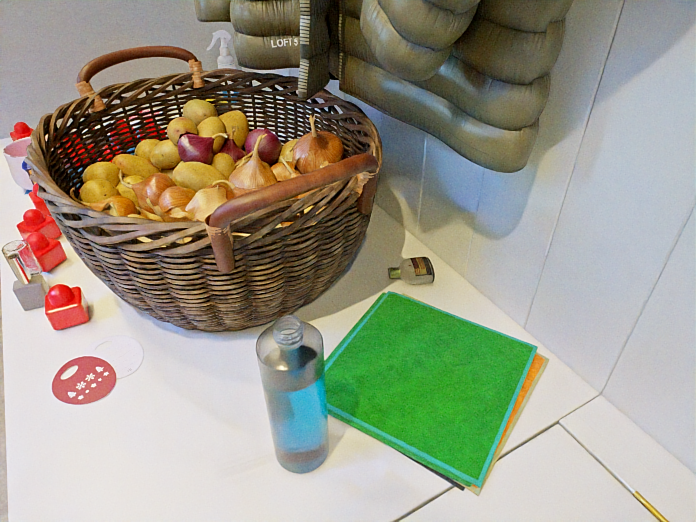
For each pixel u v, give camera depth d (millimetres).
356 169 528
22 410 600
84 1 1153
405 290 766
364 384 614
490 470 534
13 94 1182
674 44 416
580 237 564
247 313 631
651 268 499
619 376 578
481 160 549
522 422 582
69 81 1225
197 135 789
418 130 769
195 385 628
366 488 521
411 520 495
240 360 659
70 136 788
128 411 598
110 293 766
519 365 636
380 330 686
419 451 543
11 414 596
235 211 476
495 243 695
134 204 740
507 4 452
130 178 798
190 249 518
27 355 669
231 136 862
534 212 613
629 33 445
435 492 518
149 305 628
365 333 682
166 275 553
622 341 559
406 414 580
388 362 641
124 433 575
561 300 620
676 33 412
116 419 590
